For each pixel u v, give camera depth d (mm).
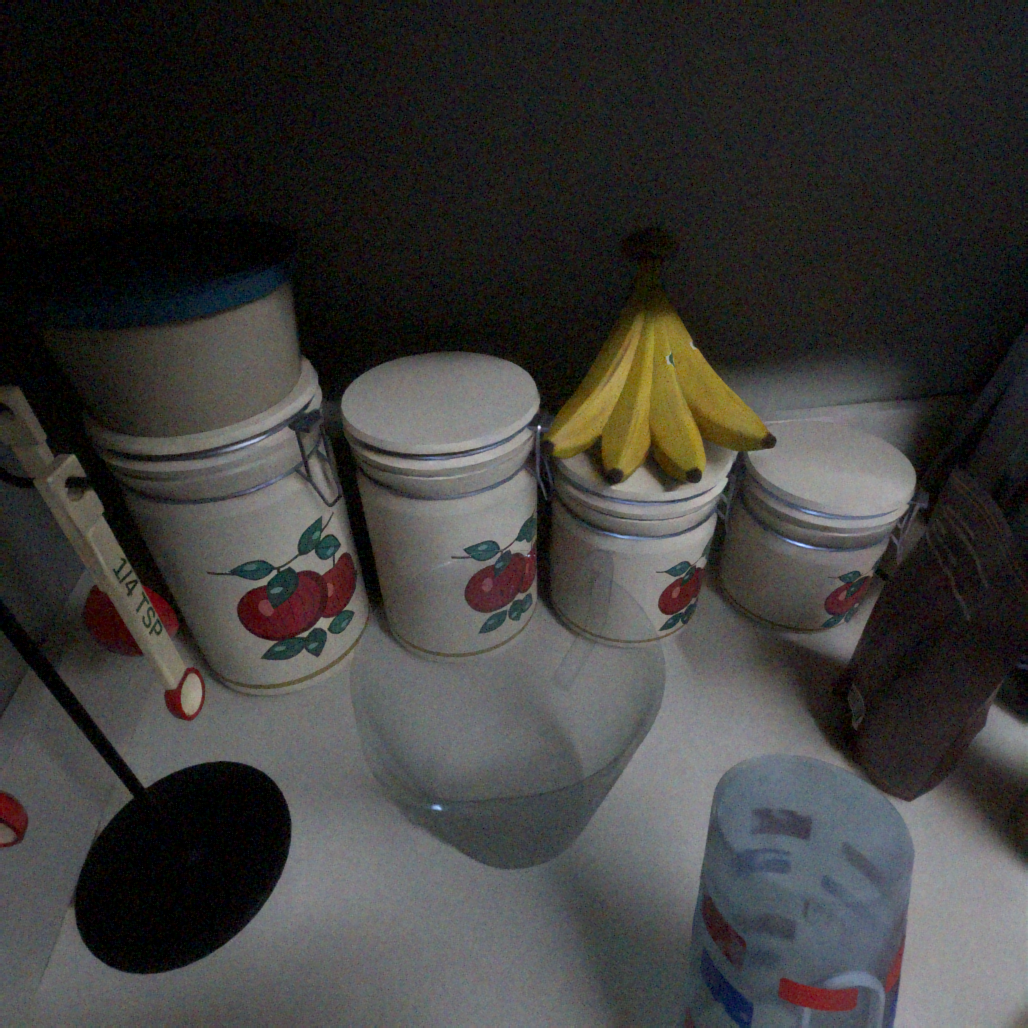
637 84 428
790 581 484
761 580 500
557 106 430
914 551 398
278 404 368
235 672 465
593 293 513
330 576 448
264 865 385
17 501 398
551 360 545
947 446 610
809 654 505
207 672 506
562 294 511
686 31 413
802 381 591
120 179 424
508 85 419
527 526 454
